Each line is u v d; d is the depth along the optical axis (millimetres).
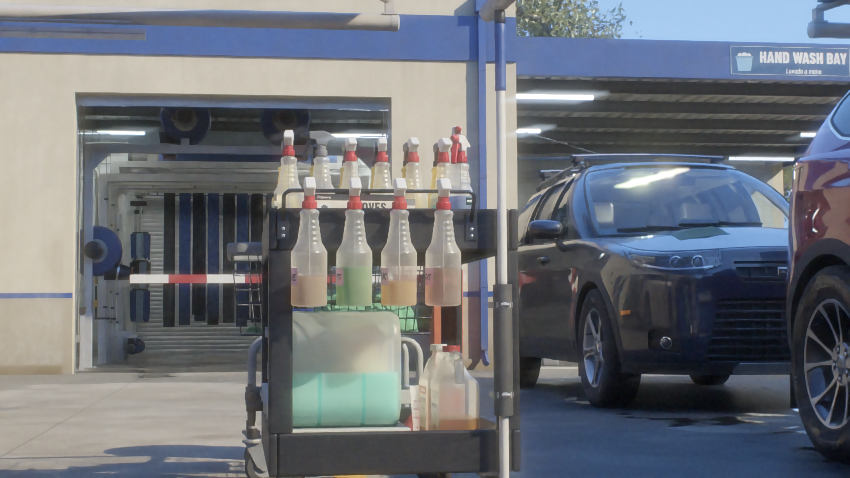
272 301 3256
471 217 3321
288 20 9947
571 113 19758
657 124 20200
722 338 7488
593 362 8479
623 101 18553
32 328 14104
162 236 23361
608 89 17013
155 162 20044
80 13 9740
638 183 10652
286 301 3260
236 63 14566
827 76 15934
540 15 46568
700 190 10569
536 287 9892
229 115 21449
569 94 16897
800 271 5281
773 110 18882
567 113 19655
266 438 3452
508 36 14975
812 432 5155
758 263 7557
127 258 22649
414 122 14796
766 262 7564
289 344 3255
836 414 5066
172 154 16674
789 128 20484
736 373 7510
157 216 23365
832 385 5100
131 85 14398
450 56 14870
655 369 7654
